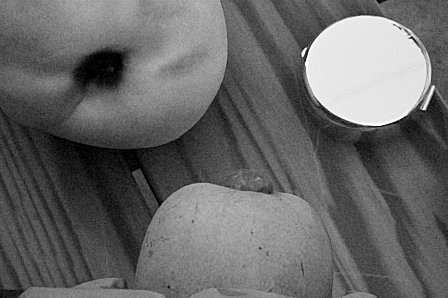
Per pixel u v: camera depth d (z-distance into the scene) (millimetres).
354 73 331
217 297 164
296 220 223
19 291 201
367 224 326
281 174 335
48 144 347
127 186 338
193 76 296
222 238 214
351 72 331
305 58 337
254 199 221
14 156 347
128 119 295
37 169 344
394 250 321
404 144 336
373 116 325
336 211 328
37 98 291
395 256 320
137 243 330
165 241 220
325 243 228
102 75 299
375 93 327
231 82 351
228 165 338
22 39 282
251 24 360
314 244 223
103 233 332
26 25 281
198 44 295
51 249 331
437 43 1306
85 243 331
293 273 217
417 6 1332
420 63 331
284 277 215
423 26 1318
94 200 337
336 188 332
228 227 215
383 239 323
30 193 340
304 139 340
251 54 355
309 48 338
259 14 362
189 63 294
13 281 328
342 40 337
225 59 312
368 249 322
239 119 345
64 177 342
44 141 348
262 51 355
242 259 213
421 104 327
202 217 218
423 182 330
